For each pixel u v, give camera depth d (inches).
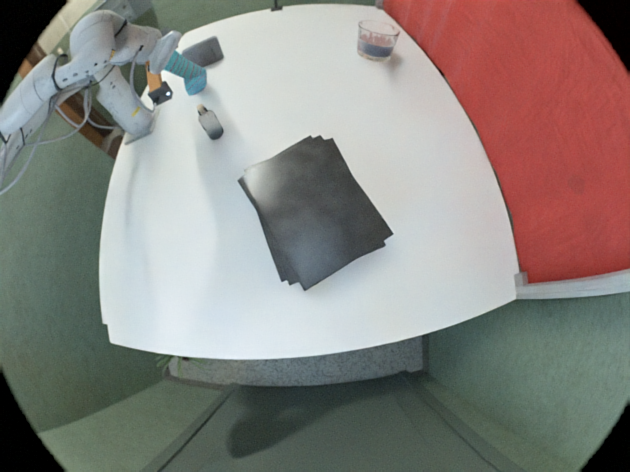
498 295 14.16
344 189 13.92
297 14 23.41
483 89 14.41
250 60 19.69
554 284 9.51
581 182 6.91
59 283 14.55
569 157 7.41
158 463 9.17
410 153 16.70
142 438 13.16
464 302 14.10
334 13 23.57
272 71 19.00
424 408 24.11
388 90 18.44
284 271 13.13
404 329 13.74
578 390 4.82
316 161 14.35
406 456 14.54
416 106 18.05
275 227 13.33
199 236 14.98
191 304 13.88
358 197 13.81
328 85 18.39
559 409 6.01
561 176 8.80
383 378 38.69
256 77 18.79
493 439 11.85
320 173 14.15
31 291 7.91
